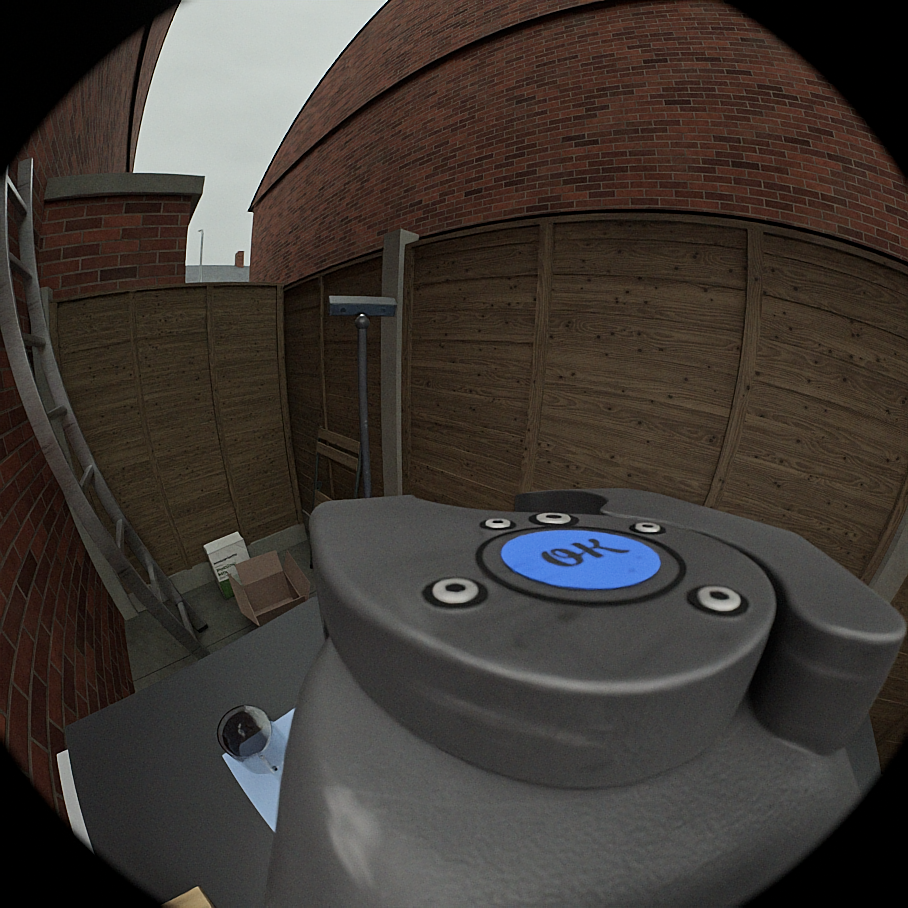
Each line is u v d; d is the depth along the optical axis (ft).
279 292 5.251
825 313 1.228
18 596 1.031
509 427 3.361
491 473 3.666
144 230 3.068
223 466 5.343
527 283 2.791
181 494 4.726
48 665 1.059
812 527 1.605
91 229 2.280
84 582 2.684
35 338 1.415
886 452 1.051
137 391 3.676
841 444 1.349
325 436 5.599
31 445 1.944
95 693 1.605
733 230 1.511
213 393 4.823
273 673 1.427
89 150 2.161
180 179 3.061
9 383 1.410
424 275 3.518
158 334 3.744
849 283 0.998
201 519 5.130
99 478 2.651
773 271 1.420
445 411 3.864
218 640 4.124
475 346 3.360
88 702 1.377
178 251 3.732
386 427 4.433
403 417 4.284
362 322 1.714
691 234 1.739
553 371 2.892
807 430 1.551
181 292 3.826
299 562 6.470
